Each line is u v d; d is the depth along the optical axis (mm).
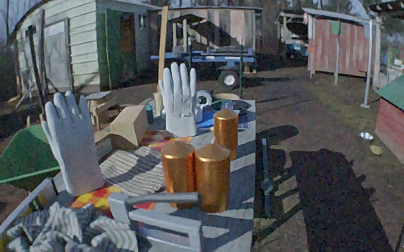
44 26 4687
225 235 425
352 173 1881
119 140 753
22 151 1255
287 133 2774
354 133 2725
